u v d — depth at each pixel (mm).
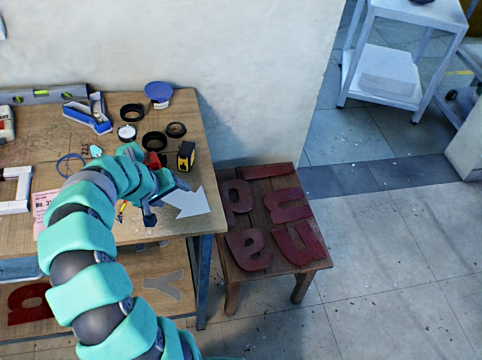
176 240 1733
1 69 1266
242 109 1615
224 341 1670
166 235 1058
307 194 2223
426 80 3068
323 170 2351
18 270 1081
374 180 2339
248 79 1511
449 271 1989
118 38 1279
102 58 1319
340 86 2899
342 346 1701
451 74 3166
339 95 2829
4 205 1036
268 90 1570
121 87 1418
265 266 1446
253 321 1737
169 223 1083
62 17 1188
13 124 1244
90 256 549
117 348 529
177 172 1199
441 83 3068
